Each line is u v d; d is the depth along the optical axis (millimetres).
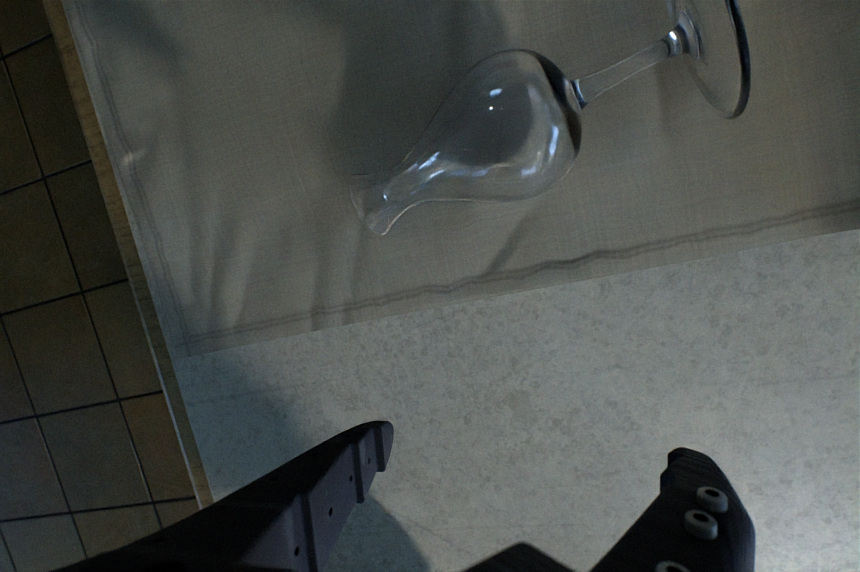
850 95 144
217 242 208
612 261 173
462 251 185
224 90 195
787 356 167
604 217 171
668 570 50
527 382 189
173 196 209
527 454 194
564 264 177
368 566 220
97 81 207
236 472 228
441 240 186
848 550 173
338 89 185
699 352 173
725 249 165
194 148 203
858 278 158
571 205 173
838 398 165
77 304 1171
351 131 186
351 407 208
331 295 200
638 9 158
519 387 190
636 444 184
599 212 171
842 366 163
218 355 219
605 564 54
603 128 167
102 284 1146
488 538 204
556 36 165
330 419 212
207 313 215
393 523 213
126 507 1251
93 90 209
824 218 155
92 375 1200
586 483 191
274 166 196
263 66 190
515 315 185
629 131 165
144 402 1178
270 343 212
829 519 173
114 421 1209
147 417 1184
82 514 1289
